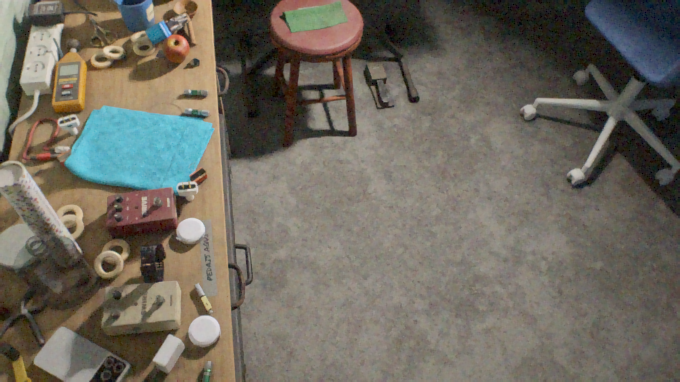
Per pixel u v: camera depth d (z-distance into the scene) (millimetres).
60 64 1253
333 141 2147
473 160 2118
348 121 2109
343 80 2092
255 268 1831
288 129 2056
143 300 932
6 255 973
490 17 2602
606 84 2178
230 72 2340
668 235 1957
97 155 1140
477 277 1840
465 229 1943
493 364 1678
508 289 1819
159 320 914
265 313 1744
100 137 1167
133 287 945
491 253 1893
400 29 2532
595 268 1874
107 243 1024
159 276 999
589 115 2270
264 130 2167
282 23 1815
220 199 1099
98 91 1251
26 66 1232
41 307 952
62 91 1203
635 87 1981
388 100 2220
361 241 1902
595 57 2470
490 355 1693
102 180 1104
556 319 1766
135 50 1316
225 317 962
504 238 1928
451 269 1853
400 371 1656
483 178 2071
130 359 916
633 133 2223
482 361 1682
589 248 1917
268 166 2069
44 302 956
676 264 1893
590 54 2480
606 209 2011
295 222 1936
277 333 1709
